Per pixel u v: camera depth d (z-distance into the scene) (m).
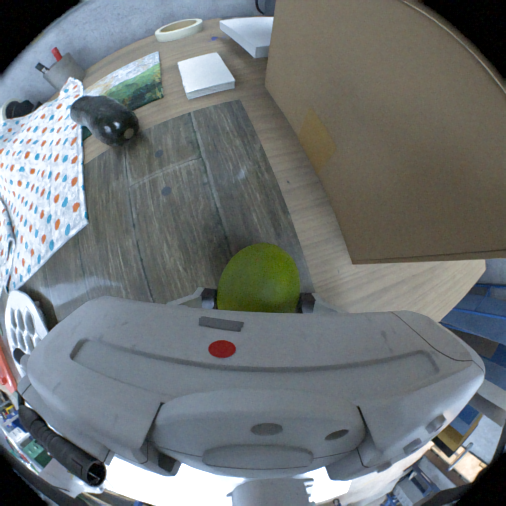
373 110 0.072
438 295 0.178
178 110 0.169
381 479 1.041
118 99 0.162
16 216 0.151
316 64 0.083
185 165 0.167
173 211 0.166
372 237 0.129
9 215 0.150
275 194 0.170
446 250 0.065
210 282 0.166
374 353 0.059
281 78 0.133
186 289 0.166
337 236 0.173
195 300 0.120
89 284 0.161
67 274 0.160
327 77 0.085
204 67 0.159
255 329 0.077
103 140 0.126
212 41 0.173
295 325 0.080
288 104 0.152
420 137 0.054
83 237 0.161
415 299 0.176
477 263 0.185
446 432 0.559
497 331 0.398
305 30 0.061
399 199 0.089
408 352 0.056
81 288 0.161
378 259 0.131
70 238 0.161
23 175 0.139
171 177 0.166
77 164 0.158
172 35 0.156
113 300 0.087
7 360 0.142
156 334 0.067
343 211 0.156
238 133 0.170
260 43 0.122
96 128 0.116
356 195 0.129
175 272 0.165
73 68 0.113
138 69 0.164
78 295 0.160
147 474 0.193
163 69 0.169
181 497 0.193
